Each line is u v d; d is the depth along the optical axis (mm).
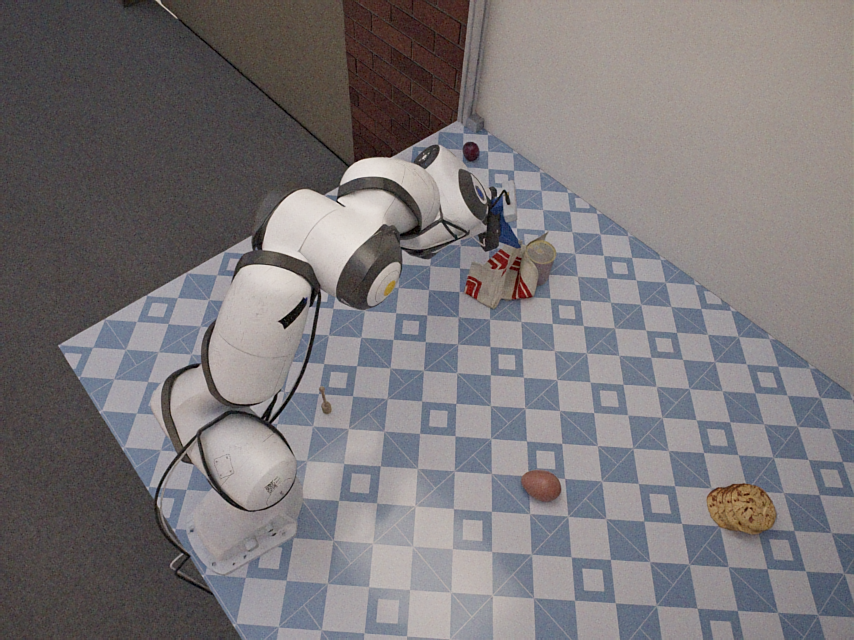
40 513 1797
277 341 704
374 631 993
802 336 1305
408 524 1097
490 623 1007
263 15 2583
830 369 1296
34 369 2077
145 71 3095
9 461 1885
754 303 1357
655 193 1402
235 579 1031
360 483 1137
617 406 1252
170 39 3272
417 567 1054
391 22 1913
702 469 1178
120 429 1180
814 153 1070
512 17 1438
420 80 1960
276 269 686
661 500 1140
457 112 1912
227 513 992
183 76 3081
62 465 1885
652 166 1365
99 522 1790
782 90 1052
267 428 813
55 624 1628
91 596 1673
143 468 1137
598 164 1490
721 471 1177
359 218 734
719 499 1115
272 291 674
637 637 1002
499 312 1379
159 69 3109
